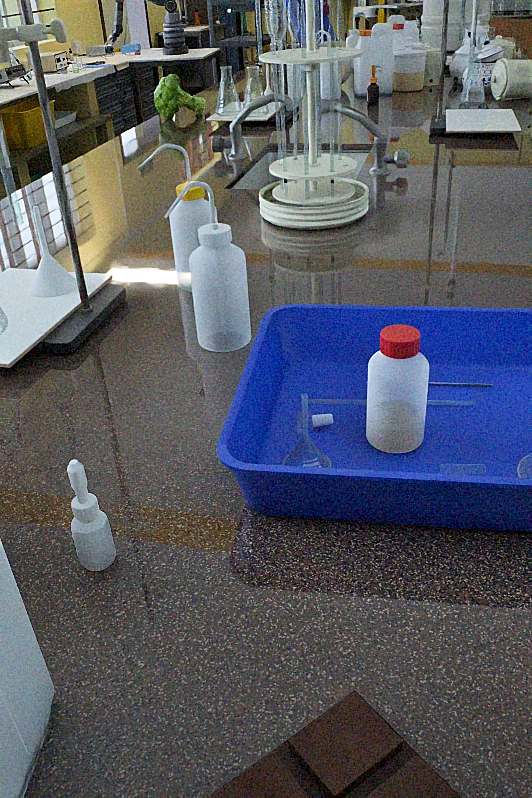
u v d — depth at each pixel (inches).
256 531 25.84
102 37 251.86
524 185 60.70
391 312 34.39
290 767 17.08
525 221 52.81
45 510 27.45
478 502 24.04
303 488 24.85
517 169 65.13
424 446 29.47
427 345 34.72
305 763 16.86
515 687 19.79
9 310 41.10
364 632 21.73
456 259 47.05
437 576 23.50
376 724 17.54
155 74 228.08
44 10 216.05
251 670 20.78
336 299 42.61
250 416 28.84
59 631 22.37
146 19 284.97
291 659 21.04
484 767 17.87
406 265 46.60
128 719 19.60
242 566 24.39
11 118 163.15
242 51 301.87
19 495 28.32
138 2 282.07
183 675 20.75
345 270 46.40
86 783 18.07
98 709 19.91
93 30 245.20
